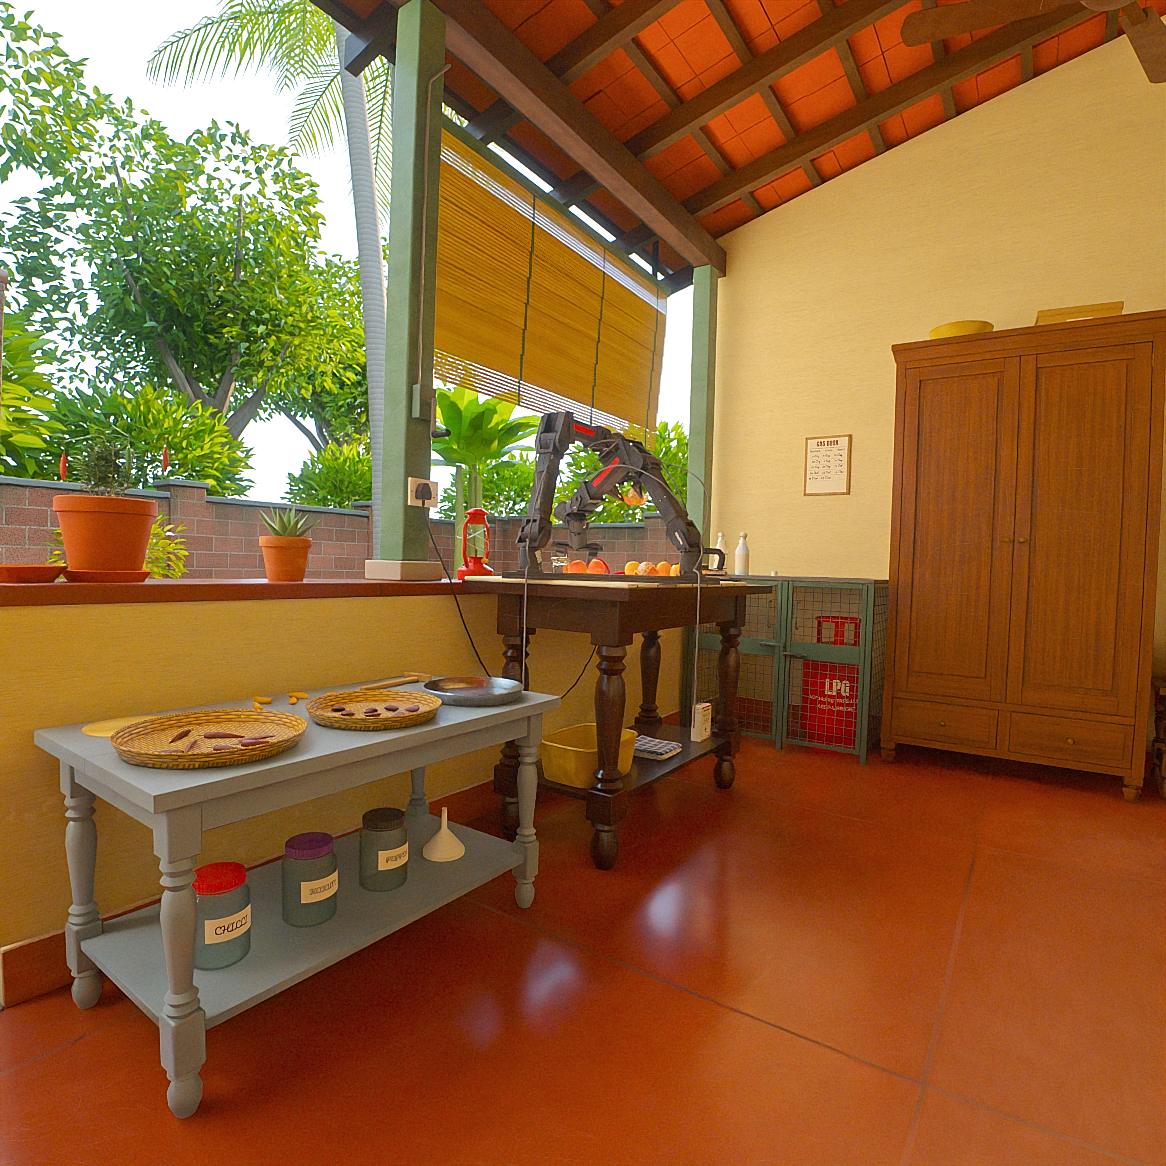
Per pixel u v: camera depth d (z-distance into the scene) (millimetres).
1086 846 2026
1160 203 2708
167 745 1072
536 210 2770
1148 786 2630
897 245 3321
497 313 2640
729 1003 1260
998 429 2673
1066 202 2904
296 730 1186
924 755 3061
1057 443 2552
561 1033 1166
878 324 3382
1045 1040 1152
